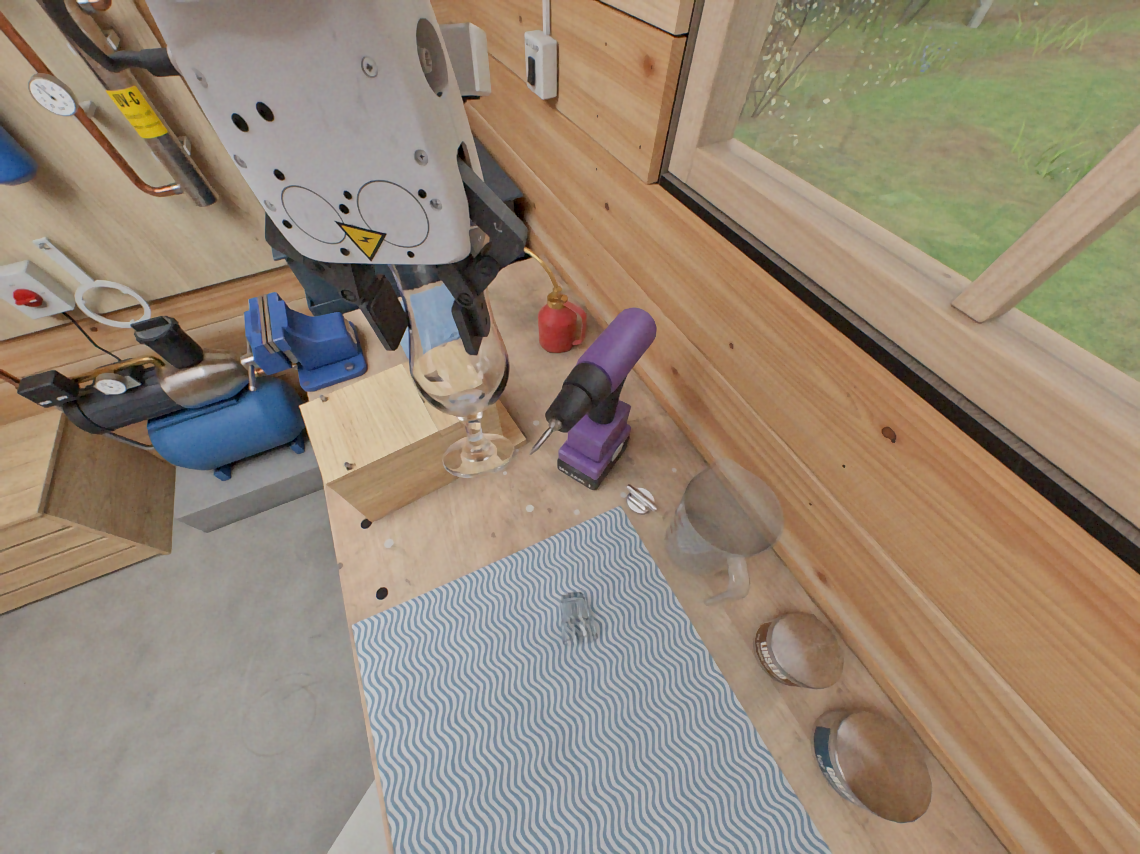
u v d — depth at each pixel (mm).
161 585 1450
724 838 425
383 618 550
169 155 894
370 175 159
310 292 890
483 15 812
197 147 970
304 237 192
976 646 370
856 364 374
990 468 312
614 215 650
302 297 1378
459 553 596
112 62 155
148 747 1197
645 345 475
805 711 483
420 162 155
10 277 972
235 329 1368
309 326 748
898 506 389
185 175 931
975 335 308
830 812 434
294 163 158
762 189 428
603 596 557
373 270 243
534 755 466
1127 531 270
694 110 465
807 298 414
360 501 567
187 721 1229
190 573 1471
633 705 489
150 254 1094
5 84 789
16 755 1195
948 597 377
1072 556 283
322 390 771
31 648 1350
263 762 1171
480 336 254
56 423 1277
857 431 399
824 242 386
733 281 473
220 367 1203
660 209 543
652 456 675
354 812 1097
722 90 443
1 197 902
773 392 480
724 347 529
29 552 1225
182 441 1285
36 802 1136
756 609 544
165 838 1089
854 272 371
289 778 1150
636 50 476
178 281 1171
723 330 519
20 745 1208
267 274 1275
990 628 352
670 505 627
